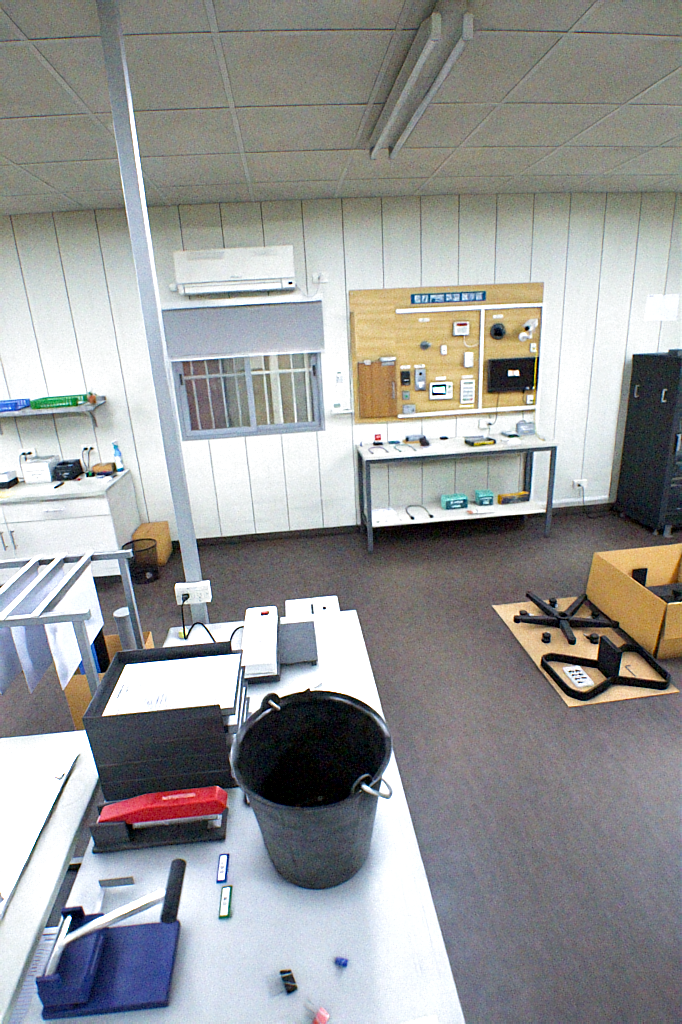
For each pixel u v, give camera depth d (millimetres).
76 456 4269
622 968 1425
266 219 3848
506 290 4159
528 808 1949
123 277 3876
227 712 1157
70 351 4004
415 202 3911
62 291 3862
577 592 3489
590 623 3005
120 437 4257
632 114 2455
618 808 1920
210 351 4078
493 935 1536
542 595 3479
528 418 4558
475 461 4638
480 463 4649
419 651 2957
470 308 4160
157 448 4317
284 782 1131
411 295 4100
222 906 953
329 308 4099
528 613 3205
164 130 2384
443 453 4061
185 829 1101
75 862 1802
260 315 4026
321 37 1692
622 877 1673
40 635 1690
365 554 4278
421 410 4409
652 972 1408
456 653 2919
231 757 966
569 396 4531
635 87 2157
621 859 1732
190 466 4394
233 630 1887
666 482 4121
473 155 3003
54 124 2219
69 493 3700
